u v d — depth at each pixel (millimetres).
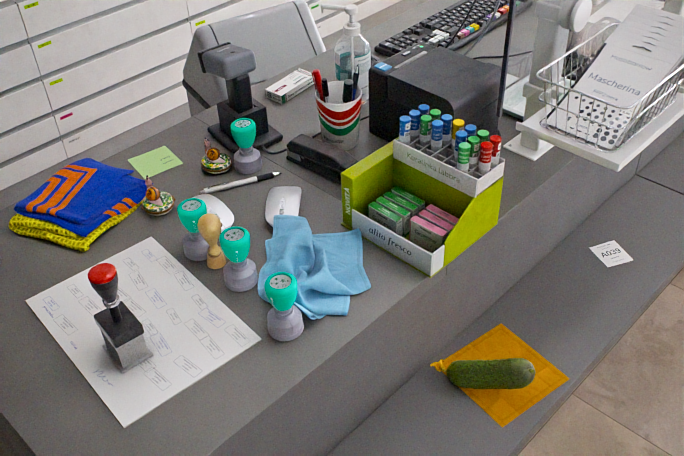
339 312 1031
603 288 1357
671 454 1898
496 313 1317
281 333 993
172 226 1201
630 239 1459
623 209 1532
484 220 1138
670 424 1967
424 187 1149
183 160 1347
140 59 2804
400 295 1064
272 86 1507
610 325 1287
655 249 1435
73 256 1151
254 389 942
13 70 2461
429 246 1121
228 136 1375
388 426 1140
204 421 906
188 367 969
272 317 998
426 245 1125
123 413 916
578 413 2003
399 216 1127
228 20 2007
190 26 2912
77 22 2569
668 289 2354
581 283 1369
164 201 1218
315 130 1412
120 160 1353
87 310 1055
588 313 1310
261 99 1509
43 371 975
